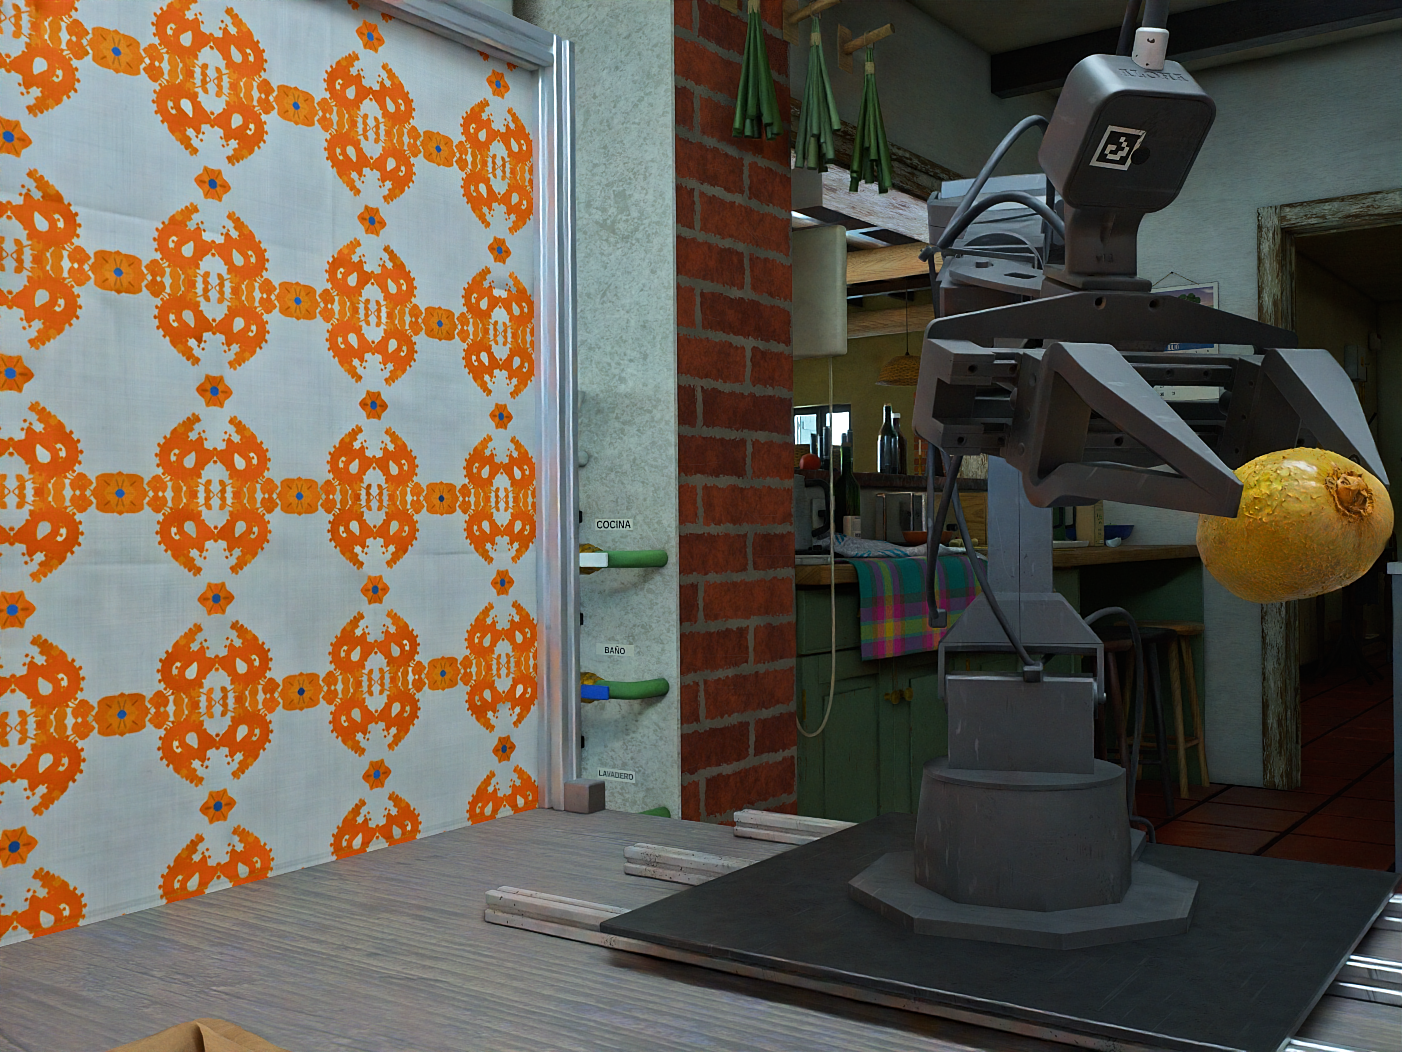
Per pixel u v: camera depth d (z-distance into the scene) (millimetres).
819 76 2129
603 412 1991
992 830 814
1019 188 846
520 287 1277
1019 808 809
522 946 862
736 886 900
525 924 895
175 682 977
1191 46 4602
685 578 1933
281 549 1053
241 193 1026
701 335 1969
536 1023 728
